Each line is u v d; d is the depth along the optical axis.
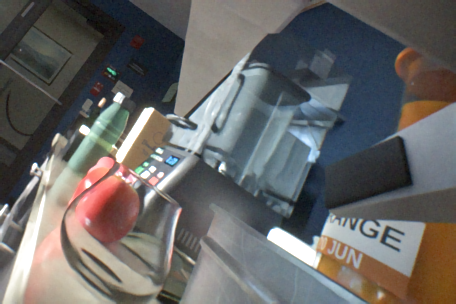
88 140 0.783
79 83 3.333
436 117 0.093
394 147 0.098
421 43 0.051
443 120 0.090
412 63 0.226
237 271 0.146
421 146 0.092
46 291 0.198
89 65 3.472
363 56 1.062
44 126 3.240
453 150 0.083
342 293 0.125
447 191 0.080
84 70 3.449
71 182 0.568
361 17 0.053
